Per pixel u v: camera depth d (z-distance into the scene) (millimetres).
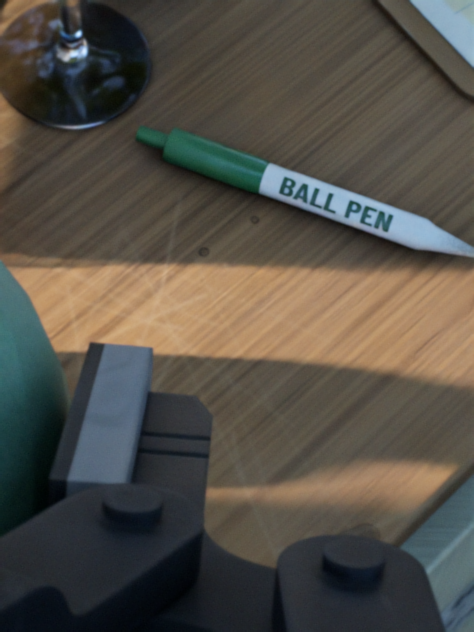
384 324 584
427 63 642
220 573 141
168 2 645
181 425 169
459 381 576
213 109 622
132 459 155
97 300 579
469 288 594
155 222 596
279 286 588
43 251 586
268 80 631
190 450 164
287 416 563
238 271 589
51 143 609
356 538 139
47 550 131
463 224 607
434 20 646
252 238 596
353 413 566
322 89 631
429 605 129
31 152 606
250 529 542
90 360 172
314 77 634
